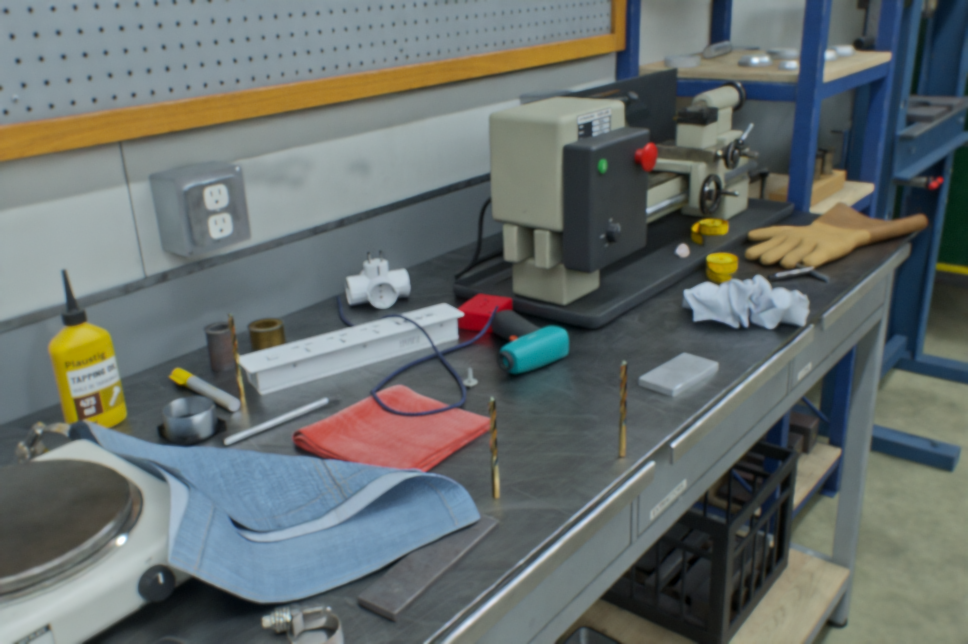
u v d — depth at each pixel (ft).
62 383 3.319
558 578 2.981
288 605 2.444
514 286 4.597
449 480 2.816
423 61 4.834
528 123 4.106
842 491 6.157
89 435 3.251
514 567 2.558
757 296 4.240
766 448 6.138
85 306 3.701
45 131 3.320
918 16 7.553
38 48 3.283
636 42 6.401
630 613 5.961
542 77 5.832
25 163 3.404
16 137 3.246
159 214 3.844
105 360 3.381
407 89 4.729
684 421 3.321
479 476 3.018
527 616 2.868
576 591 3.103
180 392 3.725
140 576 2.359
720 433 3.870
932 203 9.869
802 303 4.161
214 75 3.861
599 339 4.071
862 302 5.197
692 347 3.947
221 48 3.862
